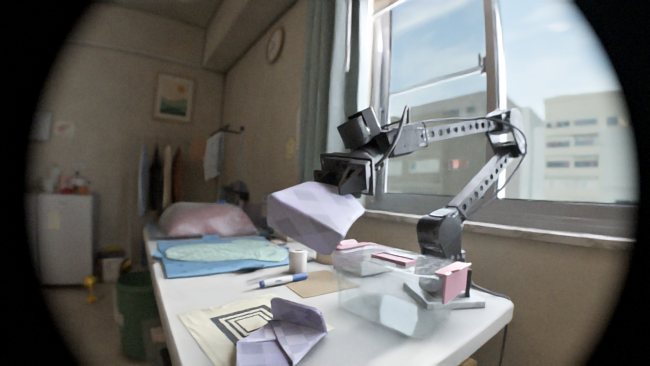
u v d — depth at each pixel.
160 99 2.892
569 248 0.659
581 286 0.625
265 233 1.363
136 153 2.780
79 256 2.095
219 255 0.888
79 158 2.437
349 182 0.420
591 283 0.605
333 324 0.487
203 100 3.200
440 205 1.100
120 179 2.692
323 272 0.798
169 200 2.537
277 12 2.091
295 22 1.935
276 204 0.331
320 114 1.298
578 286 0.631
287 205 0.327
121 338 1.306
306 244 0.348
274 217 0.348
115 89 2.609
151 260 0.802
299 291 0.637
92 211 2.215
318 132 1.297
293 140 1.870
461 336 0.450
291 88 1.927
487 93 0.928
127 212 2.744
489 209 0.915
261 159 2.300
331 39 1.309
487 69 0.926
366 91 1.256
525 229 0.744
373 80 1.376
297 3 1.929
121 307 1.296
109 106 2.586
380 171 1.366
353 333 0.457
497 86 0.904
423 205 1.163
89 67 2.424
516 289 0.763
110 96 2.584
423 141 0.563
